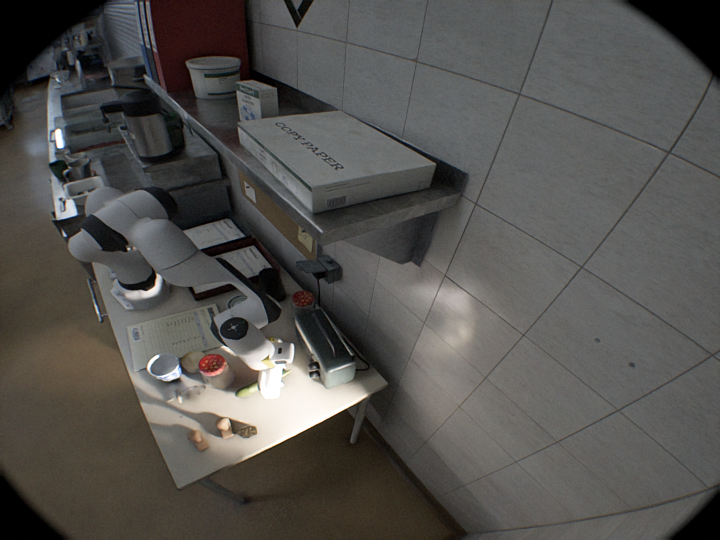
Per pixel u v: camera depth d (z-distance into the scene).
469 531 1.292
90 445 1.504
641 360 0.468
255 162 0.615
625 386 0.505
